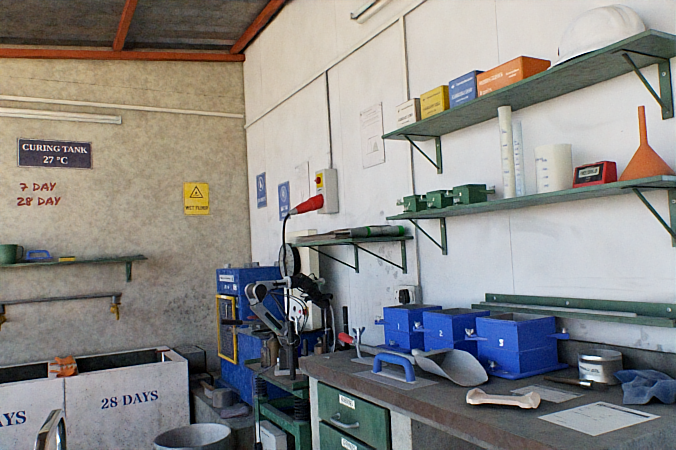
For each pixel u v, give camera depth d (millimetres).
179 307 4090
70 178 3791
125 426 3178
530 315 1733
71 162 3796
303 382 2142
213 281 4226
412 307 2259
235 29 4025
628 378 1438
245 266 3235
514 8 1890
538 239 1823
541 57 1793
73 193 3794
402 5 2475
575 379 1447
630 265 1537
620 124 1554
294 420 2191
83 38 3762
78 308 3764
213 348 3909
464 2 2113
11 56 3622
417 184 2408
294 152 3585
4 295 3561
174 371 3330
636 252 1521
